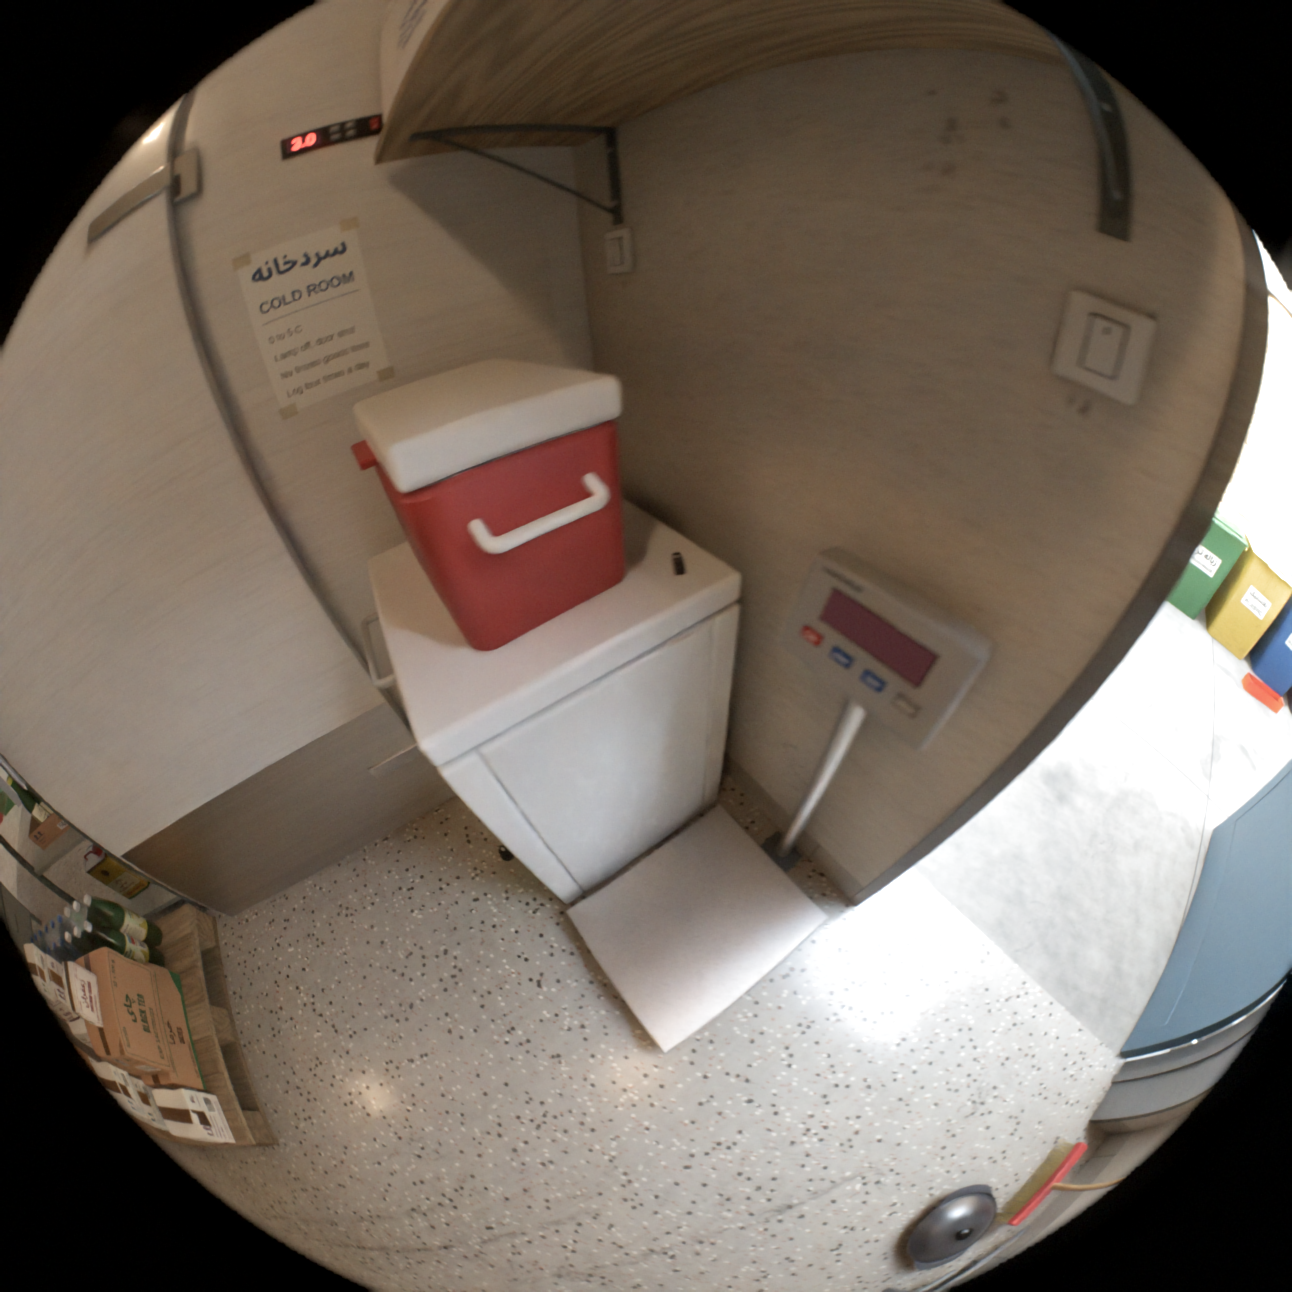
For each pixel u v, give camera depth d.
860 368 0.441
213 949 0.811
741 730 1.113
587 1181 0.545
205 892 0.805
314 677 0.805
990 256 0.261
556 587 0.588
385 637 0.617
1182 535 0.228
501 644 0.578
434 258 0.578
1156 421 0.214
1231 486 1.334
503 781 0.599
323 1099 0.591
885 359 0.410
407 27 0.159
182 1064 0.395
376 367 0.633
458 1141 0.590
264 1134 0.417
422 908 1.036
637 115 0.421
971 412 0.363
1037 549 0.366
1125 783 1.090
